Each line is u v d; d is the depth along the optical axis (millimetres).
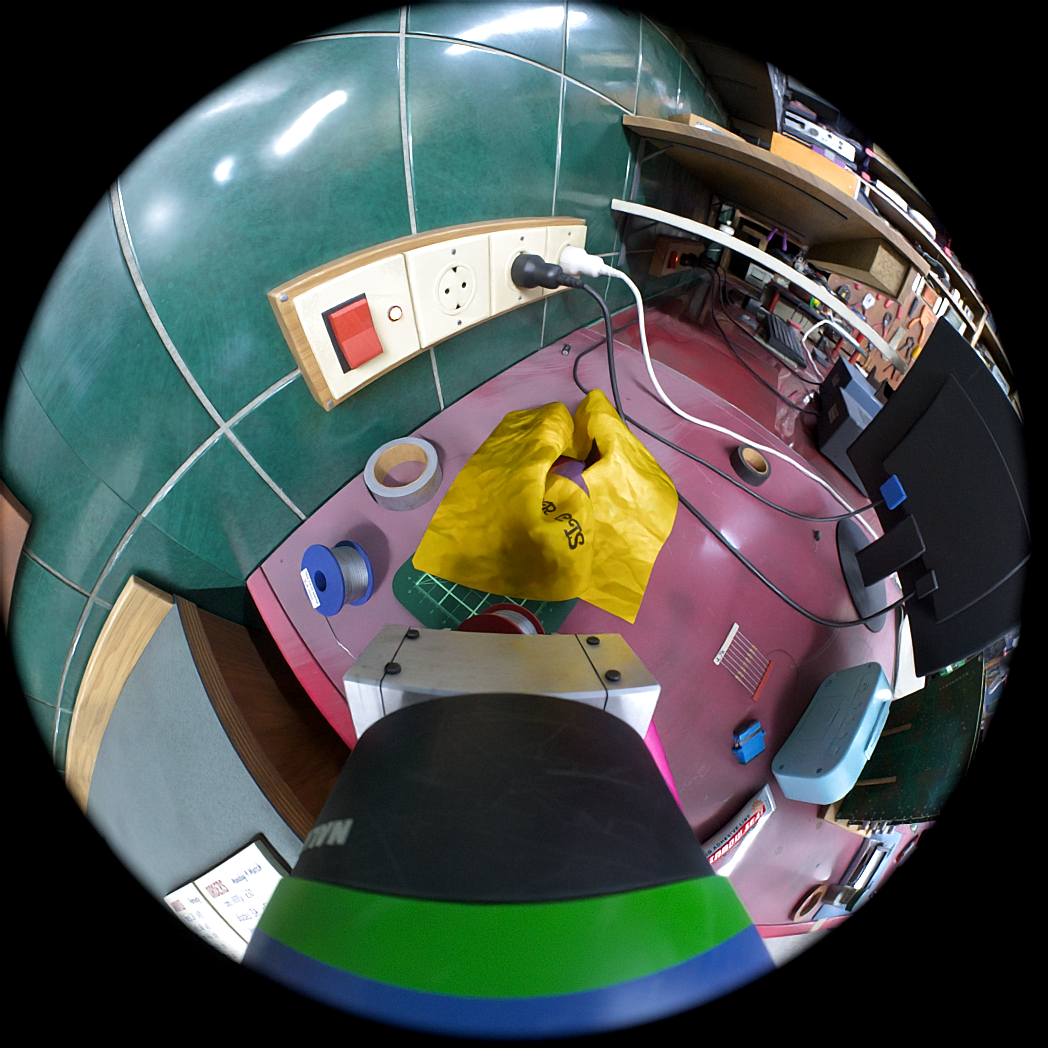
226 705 135
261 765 119
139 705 95
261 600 221
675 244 460
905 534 153
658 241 455
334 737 235
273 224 91
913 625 126
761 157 98
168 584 152
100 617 82
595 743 53
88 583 70
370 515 270
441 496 282
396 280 166
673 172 305
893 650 173
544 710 61
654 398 370
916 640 115
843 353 793
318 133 56
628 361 416
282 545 250
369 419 267
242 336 127
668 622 224
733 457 313
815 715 149
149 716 95
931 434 103
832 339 857
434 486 275
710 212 560
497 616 171
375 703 89
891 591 218
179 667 127
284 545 250
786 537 265
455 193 162
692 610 229
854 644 192
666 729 180
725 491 294
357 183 107
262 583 229
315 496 263
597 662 112
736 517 277
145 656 121
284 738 169
